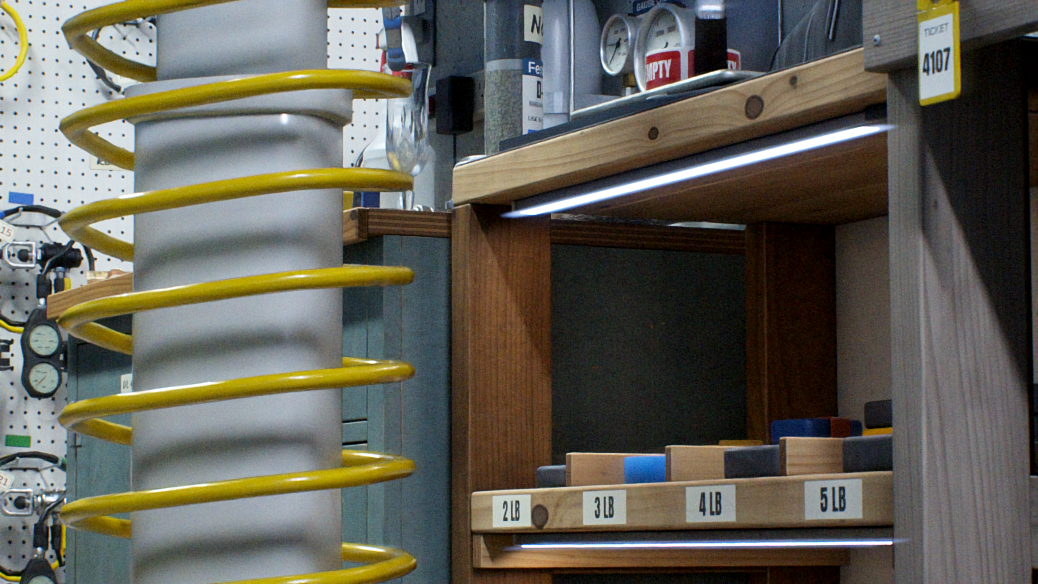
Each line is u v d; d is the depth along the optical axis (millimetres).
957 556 1799
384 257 2578
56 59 4904
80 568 3360
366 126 5176
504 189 2472
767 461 2116
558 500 2356
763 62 2864
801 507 2014
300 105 2086
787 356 2689
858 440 2002
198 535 2075
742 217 2658
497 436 2532
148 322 2109
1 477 4687
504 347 2543
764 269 2686
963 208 1825
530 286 2561
